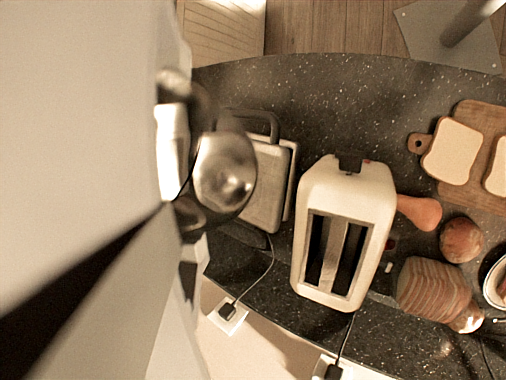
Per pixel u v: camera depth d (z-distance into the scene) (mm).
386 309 420
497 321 242
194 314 57
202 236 82
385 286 425
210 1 720
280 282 532
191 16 673
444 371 235
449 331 314
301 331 388
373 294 452
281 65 417
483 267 261
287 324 406
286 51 1217
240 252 645
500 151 192
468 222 254
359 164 247
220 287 513
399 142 327
